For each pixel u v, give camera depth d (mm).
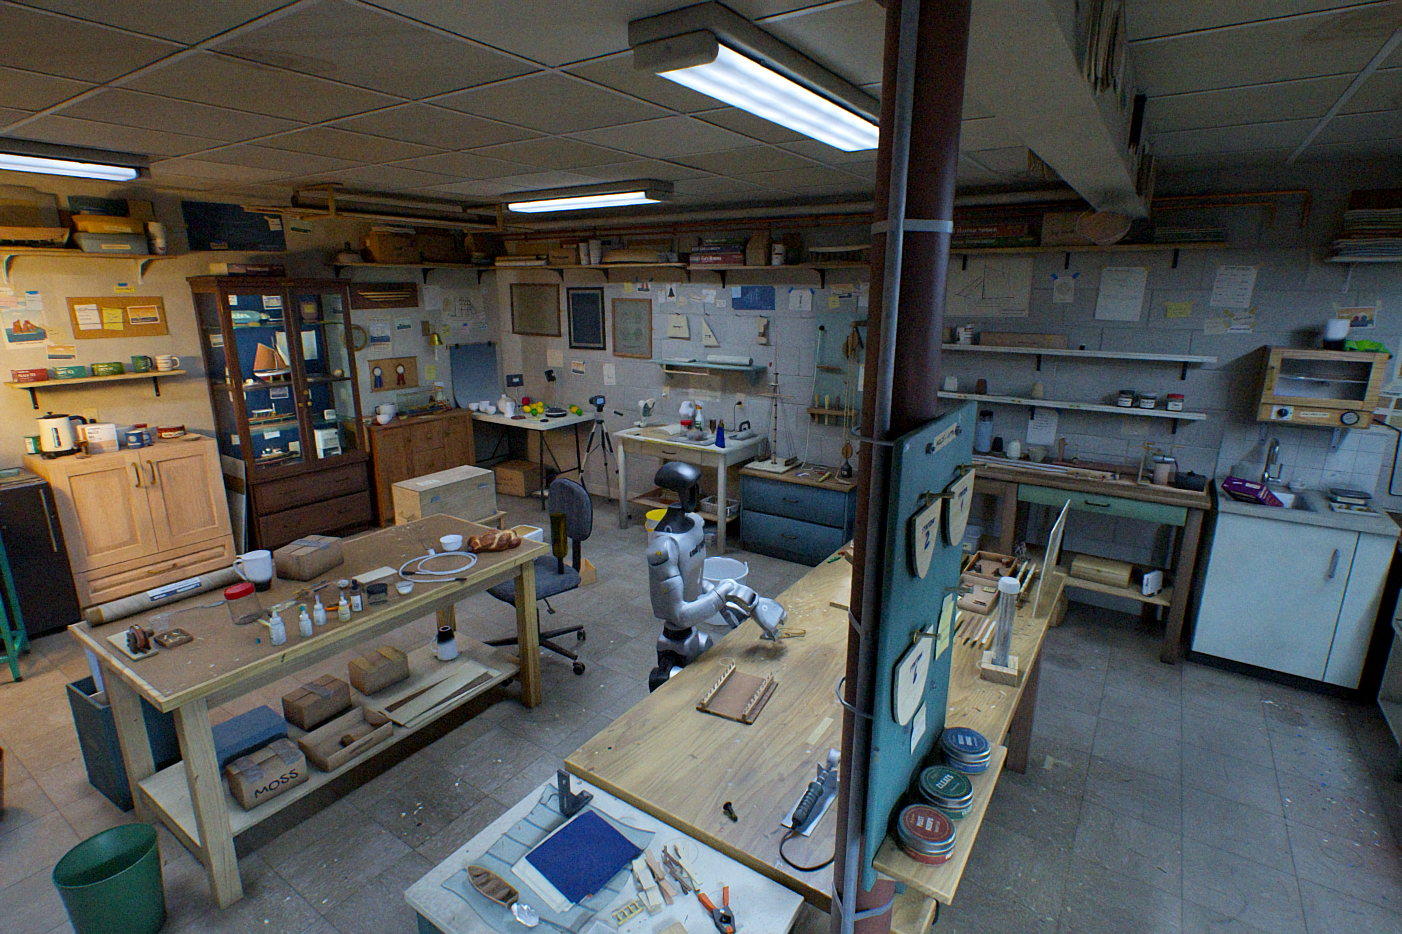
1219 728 2961
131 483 3955
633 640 3678
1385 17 1490
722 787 1467
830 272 4612
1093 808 2504
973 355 4208
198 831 2043
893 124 765
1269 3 1418
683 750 1583
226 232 4572
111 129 2613
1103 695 3197
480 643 3272
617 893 1232
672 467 2027
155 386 4365
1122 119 1764
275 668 2124
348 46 1693
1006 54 1030
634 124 2492
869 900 1000
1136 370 3754
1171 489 3370
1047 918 2066
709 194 4439
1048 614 2247
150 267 4263
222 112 2349
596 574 4516
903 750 891
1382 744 2861
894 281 777
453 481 4157
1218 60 1775
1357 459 3317
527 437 6631
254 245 4720
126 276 4172
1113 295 3739
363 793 2565
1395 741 2880
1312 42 1643
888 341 793
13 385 3686
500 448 6745
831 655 1993
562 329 6084
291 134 2692
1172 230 3349
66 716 3015
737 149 2941
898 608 778
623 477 5257
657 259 5117
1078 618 3940
